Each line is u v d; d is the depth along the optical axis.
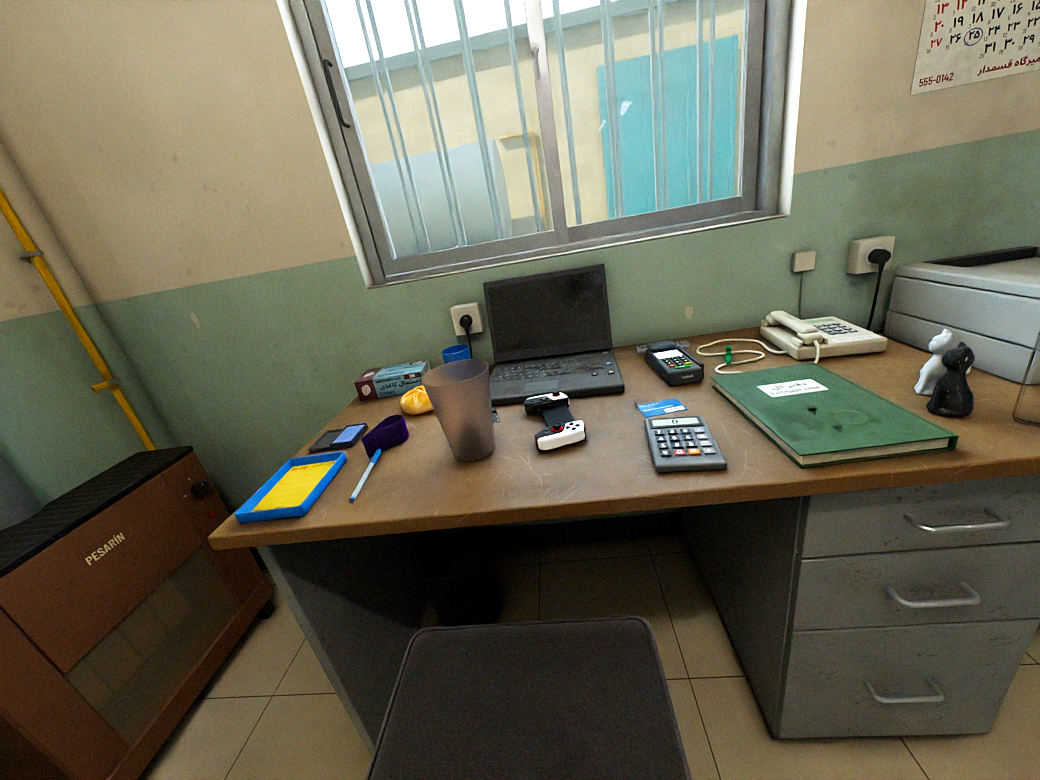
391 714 0.637
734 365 0.920
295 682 1.172
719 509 0.986
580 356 1.094
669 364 0.897
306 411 1.338
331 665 0.849
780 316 0.973
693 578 1.263
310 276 1.159
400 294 1.163
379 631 1.049
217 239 1.135
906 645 0.693
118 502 0.990
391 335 1.214
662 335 1.163
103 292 1.218
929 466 0.526
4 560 0.798
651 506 0.574
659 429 0.697
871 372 0.781
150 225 1.131
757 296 1.104
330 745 1.005
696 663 1.035
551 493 0.608
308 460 0.820
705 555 1.161
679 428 0.689
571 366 1.034
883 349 0.847
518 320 1.123
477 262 1.176
